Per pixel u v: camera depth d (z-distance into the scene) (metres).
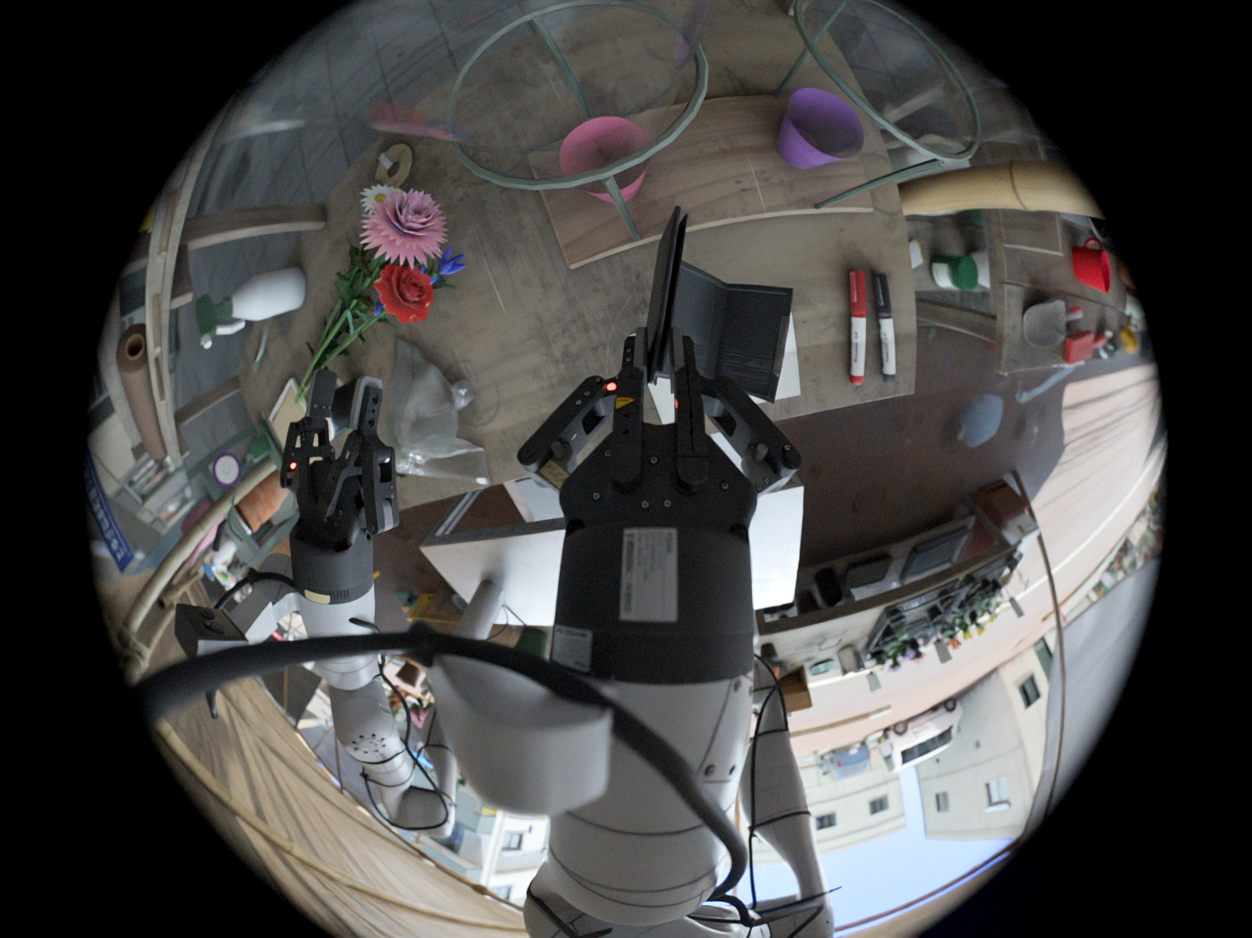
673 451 0.127
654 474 0.123
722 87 0.146
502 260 0.286
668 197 0.226
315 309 0.314
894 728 5.636
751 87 0.139
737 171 0.199
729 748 0.062
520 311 0.319
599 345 0.335
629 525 0.089
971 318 0.284
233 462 0.373
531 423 0.401
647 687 0.066
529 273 0.294
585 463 0.128
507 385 0.373
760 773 0.255
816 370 0.314
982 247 0.355
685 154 0.197
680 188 0.219
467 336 0.340
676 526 0.087
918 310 0.430
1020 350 0.188
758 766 0.266
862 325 0.258
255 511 0.594
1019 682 2.713
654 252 0.271
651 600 0.076
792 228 0.232
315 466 0.156
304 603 0.138
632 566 0.081
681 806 0.051
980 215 0.270
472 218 0.256
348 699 0.170
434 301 0.315
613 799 0.053
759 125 0.162
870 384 0.308
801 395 0.334
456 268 0.264
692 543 0.084
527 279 0.298
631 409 0.131
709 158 0.196
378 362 0.367
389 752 0.179
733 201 0.219
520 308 0.317
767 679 0.416
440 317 0.327
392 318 0.328
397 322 0.331
